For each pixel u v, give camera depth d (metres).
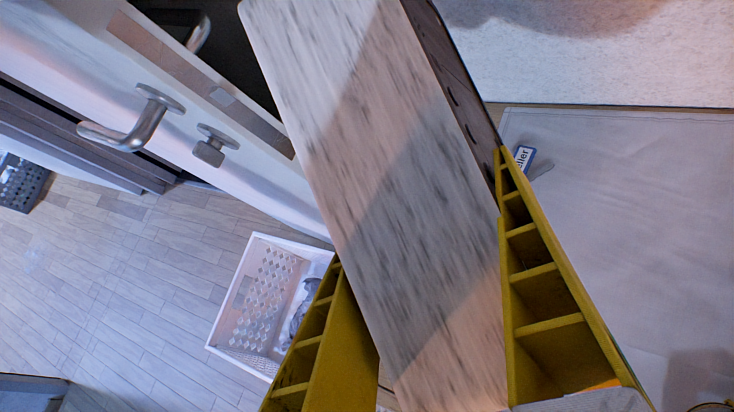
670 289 0.417
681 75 0.430
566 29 0.427
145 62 0.413
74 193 2.825
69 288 2.460
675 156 0.455
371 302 0.139
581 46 0.440
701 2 0.352
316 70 0.144
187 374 1.802
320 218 0.963
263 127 0.523
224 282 1.885
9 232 3.089
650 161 0.464
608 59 0.444
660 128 0.471
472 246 0.126
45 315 2.482
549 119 0.536
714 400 0.374
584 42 0.434
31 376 2.097
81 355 2.192
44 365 2.316
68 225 2.717
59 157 2.114
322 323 0.148
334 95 0.142
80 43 0.425
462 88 0.177
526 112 0.555
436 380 0.131
